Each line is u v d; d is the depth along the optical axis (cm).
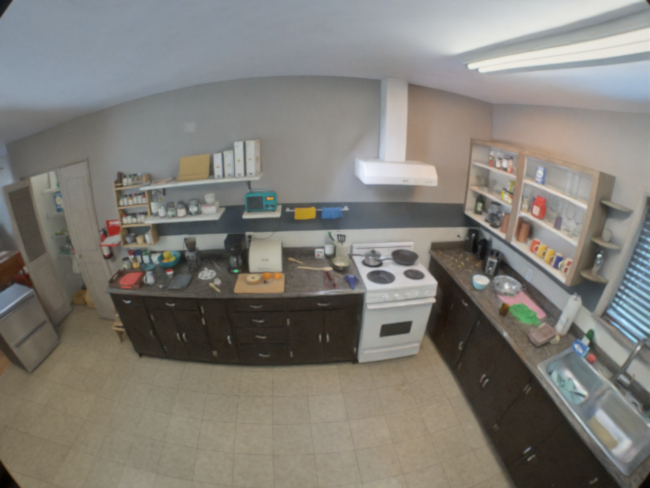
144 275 201.2
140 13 47.1
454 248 278.8
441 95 216.2
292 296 203.2
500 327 158.4
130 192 213.4
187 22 64.5
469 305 203.8
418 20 71.7
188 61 114.8
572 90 90.6
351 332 227.7
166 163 210.2
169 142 203.4
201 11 58.8
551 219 163.9
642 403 66.1
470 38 76.9
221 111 201.3
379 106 216.4
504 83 131.6
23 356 139.2
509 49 70.7
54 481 77.1
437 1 53.6
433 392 209.0
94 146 186.6
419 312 225.7
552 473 76.3
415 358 252.4
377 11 69.0
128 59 81.8
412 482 127.6
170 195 222.1
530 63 69.6
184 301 197.2
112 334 241.8
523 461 100.6
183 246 233.4
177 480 113.8
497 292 193.6
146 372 205.7
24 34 31.5
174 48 88.0
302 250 257.5
